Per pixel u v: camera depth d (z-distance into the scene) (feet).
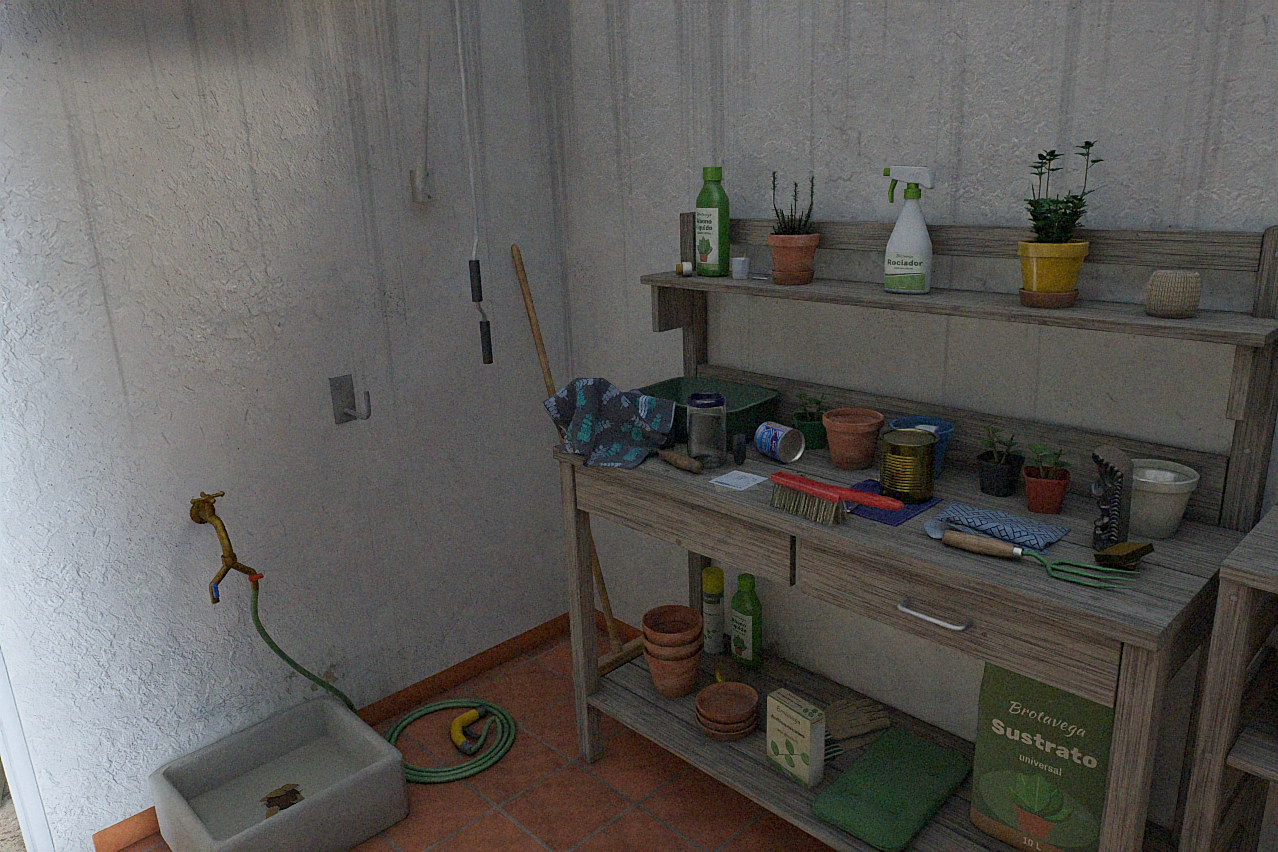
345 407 7.644
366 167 7.409
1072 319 5.008
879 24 6.098
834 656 7.638
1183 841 4.488
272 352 7.145
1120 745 4.355
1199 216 5.021
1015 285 5.838
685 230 7.503
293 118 6.936
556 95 8.534
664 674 7.404
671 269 7.978
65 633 6.474
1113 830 4.478
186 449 6.825
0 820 7.382
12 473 6.076
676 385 7.586
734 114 7.118
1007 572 4.686
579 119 8.385
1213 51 4.805
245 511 7.222
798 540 7.634
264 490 7.300
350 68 7.172
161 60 6.250
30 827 6.630
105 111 6.075
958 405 6.311
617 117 8.032
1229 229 4.934
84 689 6.629
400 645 8.471
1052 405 5.842
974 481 5.955
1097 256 5.306
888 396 6.539
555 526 9.554
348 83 7.182
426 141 7.332
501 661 9.354
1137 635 4.126
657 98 7.649
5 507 6.082
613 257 8.475
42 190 5.910
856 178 6.481
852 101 6.368
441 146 7.845
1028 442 5.824
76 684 6.585
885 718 6.993
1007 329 5.941
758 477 6.180
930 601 4.954
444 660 8.857
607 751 7.927
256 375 7.090
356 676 8.201
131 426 6.532
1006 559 4.831
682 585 8.822
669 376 8.299
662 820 7.082
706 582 7.968
